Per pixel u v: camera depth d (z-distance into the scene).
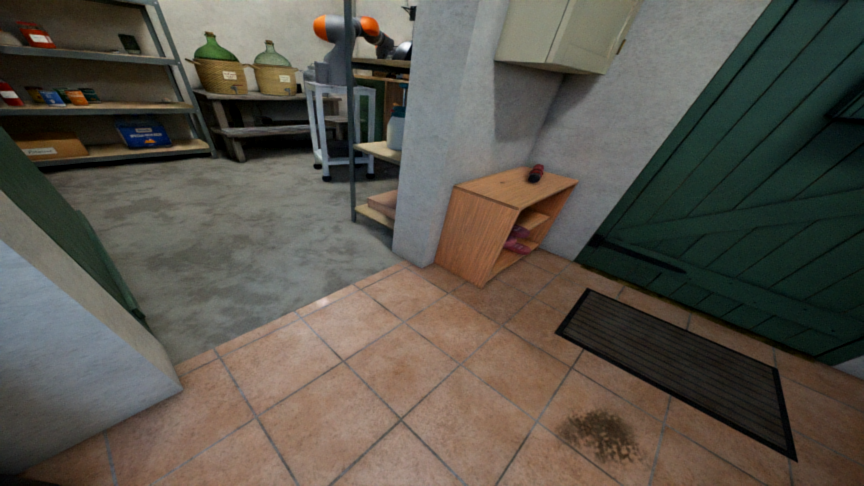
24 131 1.929
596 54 0.860
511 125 1.092
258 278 1.158
